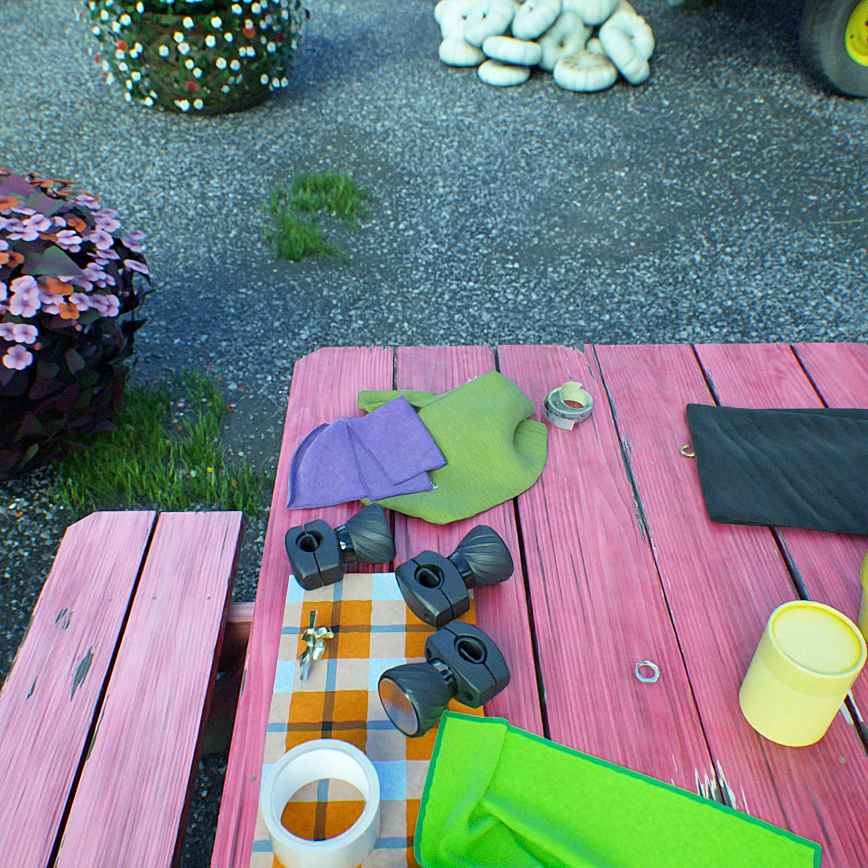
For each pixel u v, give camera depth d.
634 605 0.893
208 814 1.441
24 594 1.792
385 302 2.662
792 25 4.934
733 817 0.722
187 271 2.801
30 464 2.054
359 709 0.795
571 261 2.853
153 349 2.459
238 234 2.992
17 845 1.031
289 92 4.071
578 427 1.110
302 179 3.246
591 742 0.775
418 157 3.503
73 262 1.705
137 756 1.118
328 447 1.046
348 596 0.895
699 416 1.101
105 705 1.174
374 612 0.880
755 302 2.670
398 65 4.372
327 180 3.283
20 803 1.070
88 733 1.145
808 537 0.966
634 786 0.743
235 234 2.986
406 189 3.275
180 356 2.440
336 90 4.088
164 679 1.205
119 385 2.012
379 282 2.748
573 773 0.751
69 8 5.148
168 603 1.306
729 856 0.700
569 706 0.803
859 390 1.172
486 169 3.416
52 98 3.992
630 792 0.739
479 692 0.768
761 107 3.948
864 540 0.963
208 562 1.369
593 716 0.795
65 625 1.275
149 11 3.715
